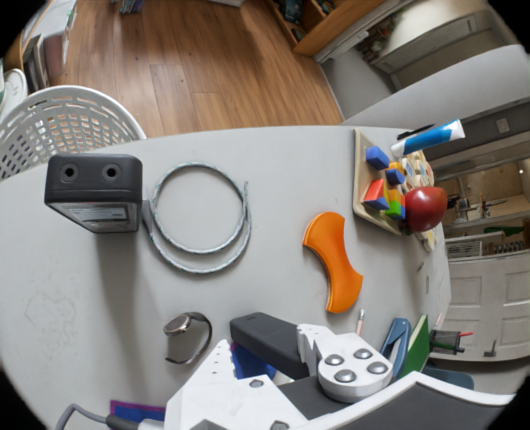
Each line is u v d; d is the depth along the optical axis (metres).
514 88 0.475
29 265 0.112
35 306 0.108
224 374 0.070
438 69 2.449
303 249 0.275
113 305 0.149
